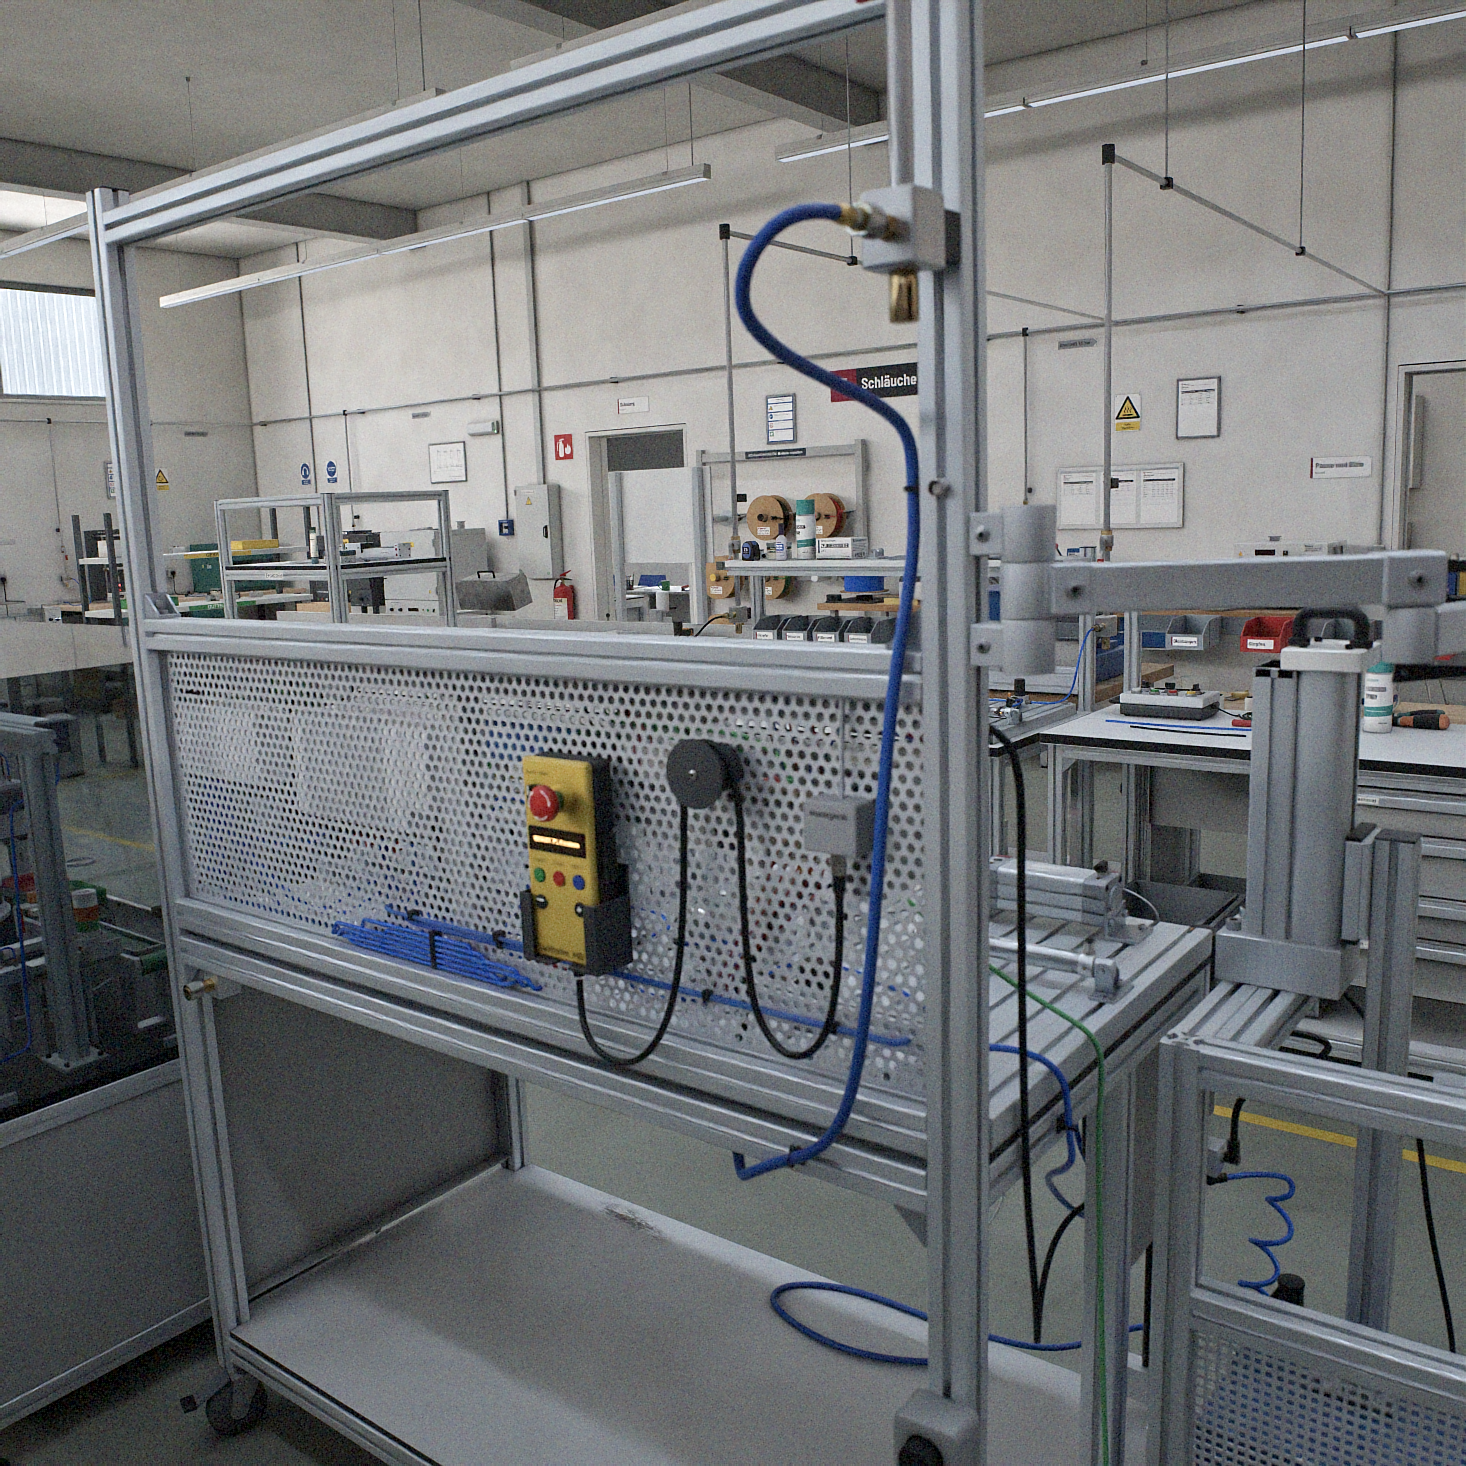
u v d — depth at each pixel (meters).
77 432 11.234
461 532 10.411
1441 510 10.210
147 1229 2.278
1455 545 10.189
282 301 11.984
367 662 1.630
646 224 9.300
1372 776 2.972
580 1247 2.368
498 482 10.619
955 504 1.108
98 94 7.418
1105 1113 1.548
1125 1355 1.603
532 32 6.797
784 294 8.694
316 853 1.813
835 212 0.945
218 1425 2.161
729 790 1.344
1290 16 6.581
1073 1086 1.393
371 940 1.747
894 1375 1.983
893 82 1.004
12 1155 2.081
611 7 6.167
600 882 1.428
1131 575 1.080
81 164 8.539
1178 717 3.524
